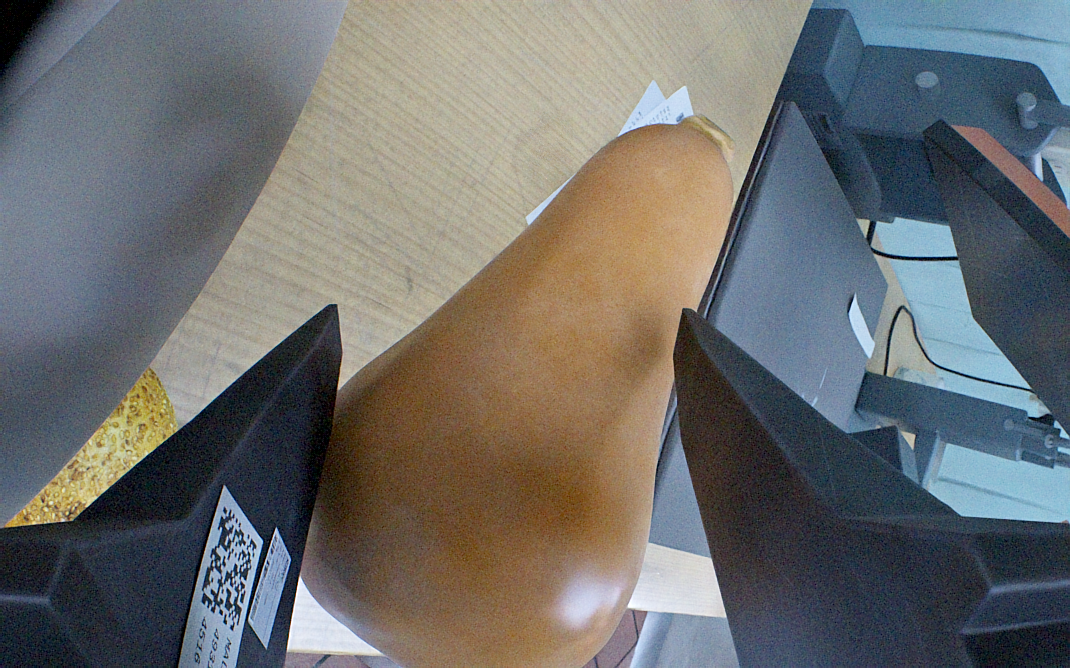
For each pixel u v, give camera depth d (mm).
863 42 711
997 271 619
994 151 516
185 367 205
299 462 96
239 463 76
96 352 68
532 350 115
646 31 358
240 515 77
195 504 65
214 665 70
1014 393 1786
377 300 274
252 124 75
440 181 281
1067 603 64
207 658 69
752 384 104
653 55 371
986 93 605
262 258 220
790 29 490
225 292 211
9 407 55
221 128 68
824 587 86
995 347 1529
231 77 64
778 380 107
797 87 646
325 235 241
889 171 817
